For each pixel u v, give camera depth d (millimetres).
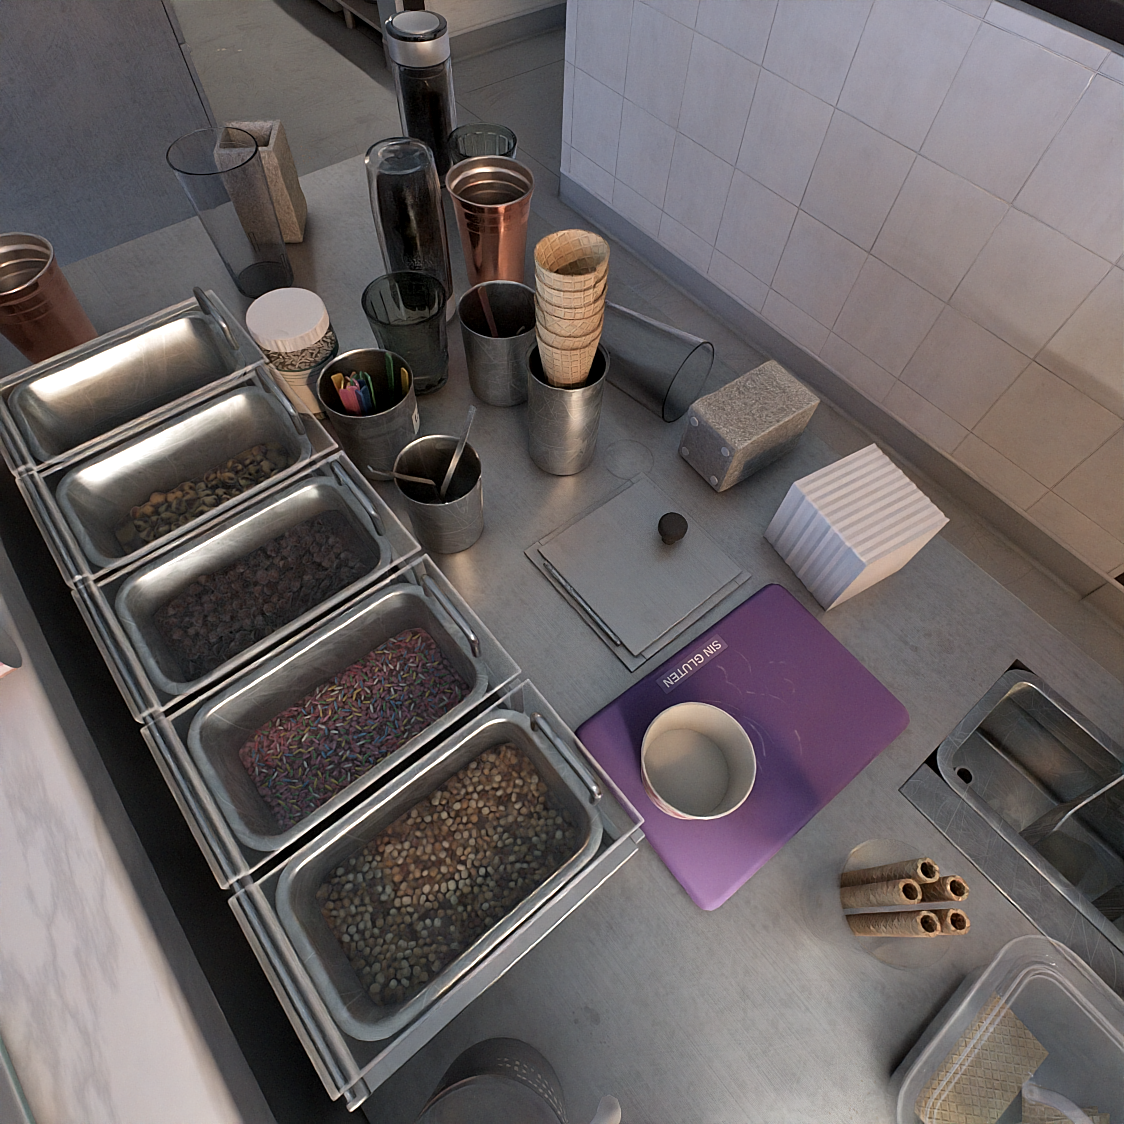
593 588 571
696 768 488
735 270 1935
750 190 1745
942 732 527
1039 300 1344
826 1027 425
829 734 511
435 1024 332
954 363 1563
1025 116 1194
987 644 568
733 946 447
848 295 1689
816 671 536
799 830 479
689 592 573
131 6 1404
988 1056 407
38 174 1504
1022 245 1314
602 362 568
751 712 517
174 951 310
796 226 1696
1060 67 1117
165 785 447
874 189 1486
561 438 589
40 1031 280
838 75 1411
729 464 596
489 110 2668
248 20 2992
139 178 1642
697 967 440
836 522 522
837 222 1601
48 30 1347
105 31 1406
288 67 2786
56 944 297
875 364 1737
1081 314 1298
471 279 757
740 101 1626
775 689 527
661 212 2039
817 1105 405
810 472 654
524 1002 426
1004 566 1672
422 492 597
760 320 1964
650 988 433
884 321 1648
